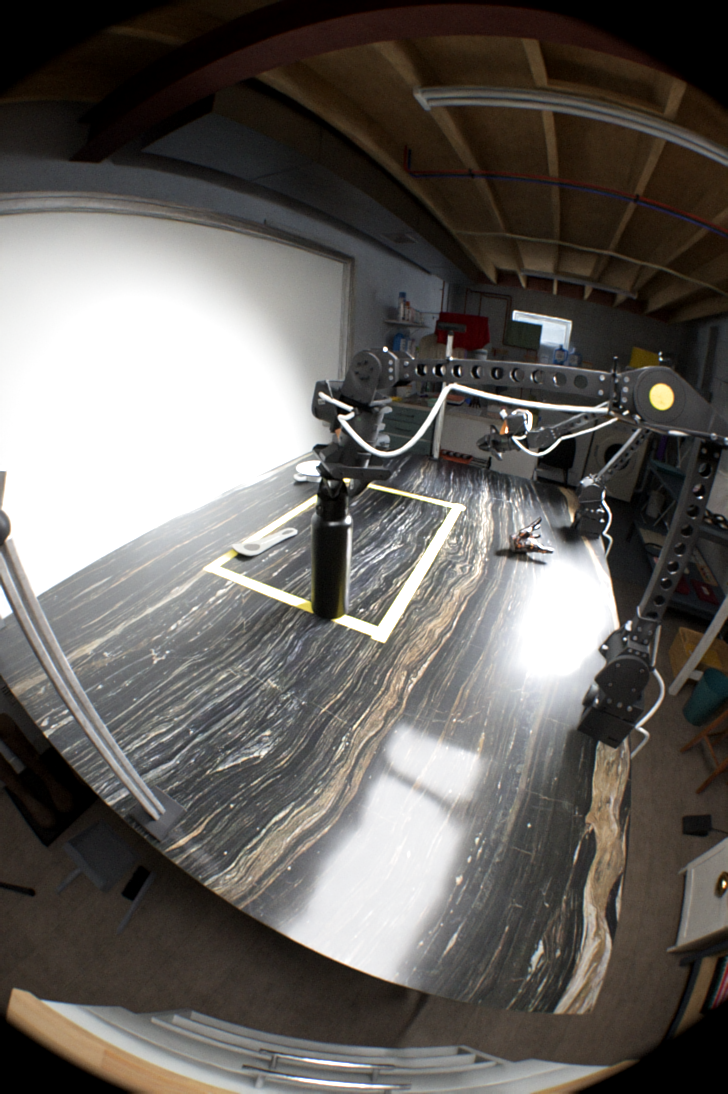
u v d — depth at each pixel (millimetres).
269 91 780
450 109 824
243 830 420
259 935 815
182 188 1056
